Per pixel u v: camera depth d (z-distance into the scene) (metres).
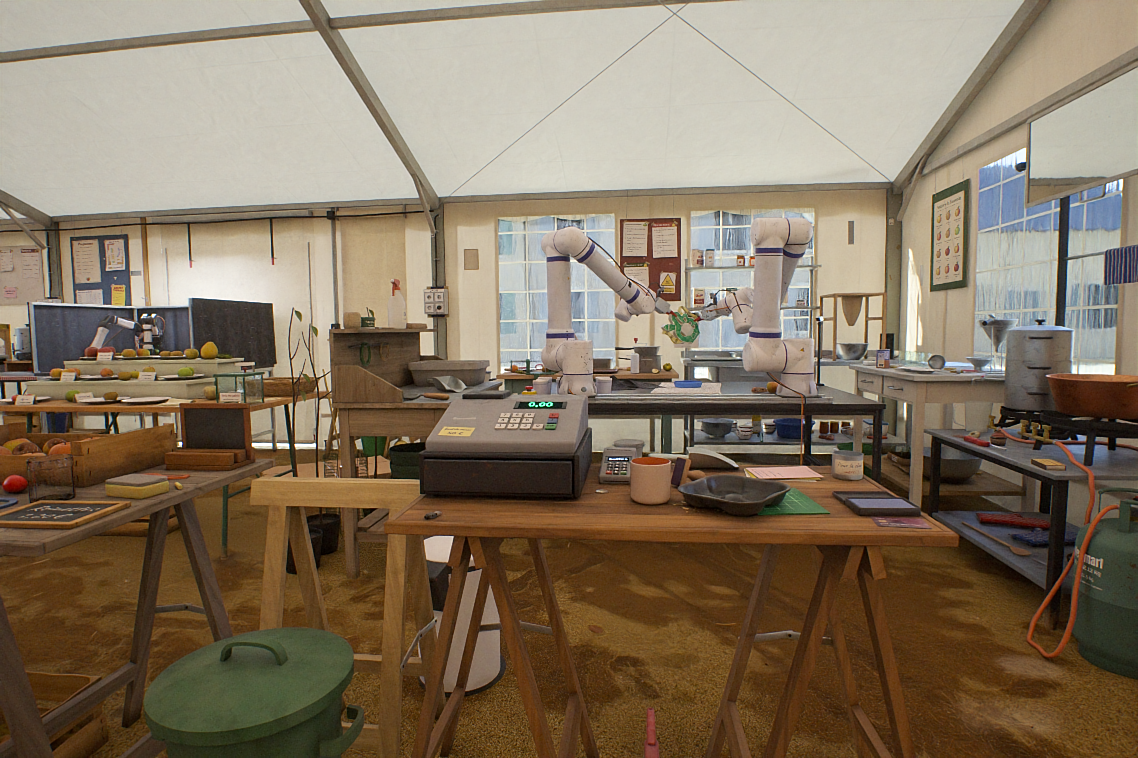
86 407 2.961
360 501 1.477
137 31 3.665
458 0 3.432
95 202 5.712
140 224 5.775
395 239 5.621
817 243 5.233
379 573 2.811
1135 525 1.883
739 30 3.567
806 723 1.693
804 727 1.676
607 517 1.122
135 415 6.089
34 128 4.569
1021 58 3.455
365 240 5.656
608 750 1.599
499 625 1.584
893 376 3.379
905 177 4.815
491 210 5.519
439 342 5.612
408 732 1.680
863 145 4.618
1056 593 2.157
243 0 3.434
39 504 1.205
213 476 1.474
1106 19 2.786
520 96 4.178
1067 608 2.335
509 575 2.777
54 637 2.199
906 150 4.671
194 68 3.957
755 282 3.020
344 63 3.745
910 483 3.236
